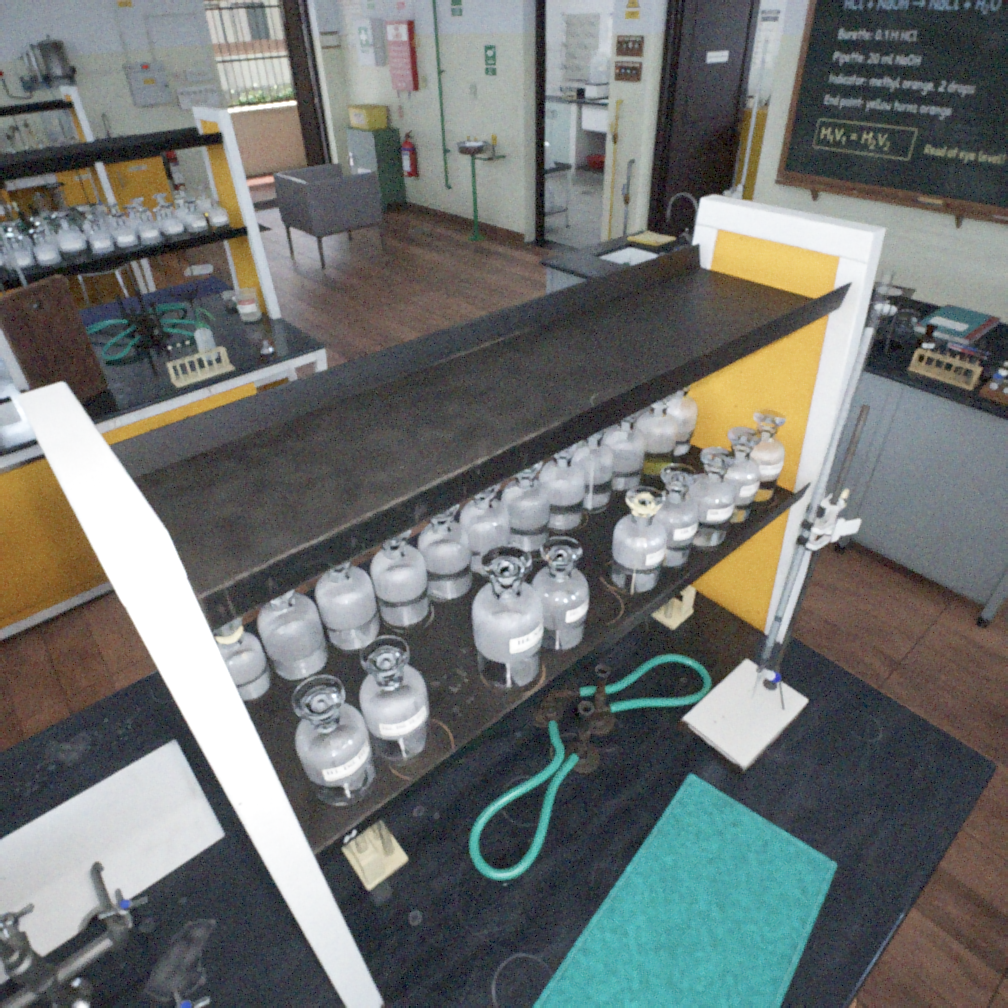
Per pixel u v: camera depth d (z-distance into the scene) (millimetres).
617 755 1123
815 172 4075
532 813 1046
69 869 1157
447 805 1060
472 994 850
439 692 825
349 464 644
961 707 2099
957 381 2149
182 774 1237
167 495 611
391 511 535
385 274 5732
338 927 693
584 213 7225
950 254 3709
